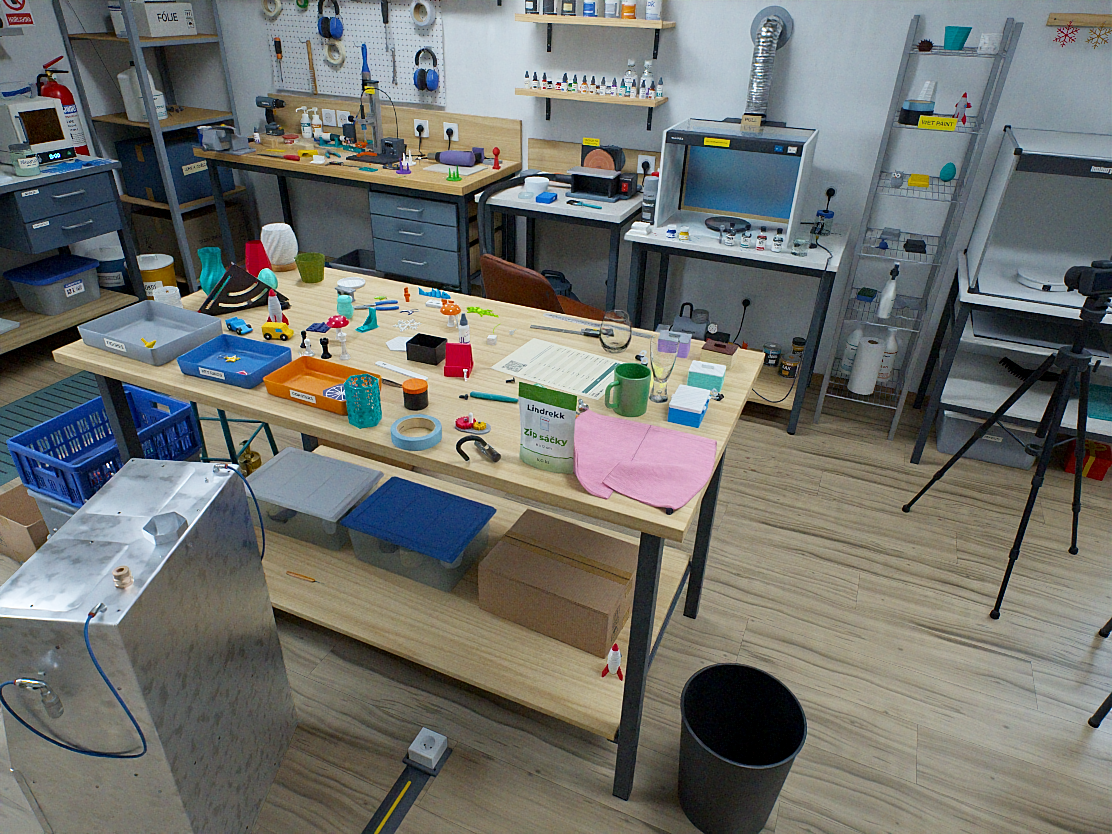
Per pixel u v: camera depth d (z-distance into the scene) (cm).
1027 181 295.5
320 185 443.6
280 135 423.2
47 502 224.2
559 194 344.3
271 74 421.9
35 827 174.6
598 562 200.2
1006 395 301.5
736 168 328.4
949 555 264.6
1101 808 185.2
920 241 303.3
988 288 280.3
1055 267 301.9
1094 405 294.6
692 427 161.1
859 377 329.3
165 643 133.0
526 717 202.6
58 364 371.9
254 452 291.0
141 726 131.3
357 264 430.3
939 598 246.0
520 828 176.5
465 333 192.0
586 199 337.9
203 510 143.5
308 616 202.8
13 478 289.9
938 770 192.5
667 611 208.6
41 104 346.6
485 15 357.9
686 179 339.4
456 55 372.9
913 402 359.1
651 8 315.6
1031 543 271.5
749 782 160.0
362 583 213.9
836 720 204.4
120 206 377.4
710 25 321.0
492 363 185.1
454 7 362.3
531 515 216.9
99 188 363.1
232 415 334.2
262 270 217.1
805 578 252.4
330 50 395.6
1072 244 299.2
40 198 339.1
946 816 182.0
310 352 185.6
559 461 143.6
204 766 150.1
